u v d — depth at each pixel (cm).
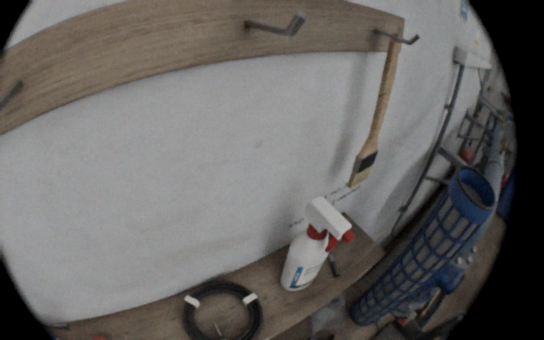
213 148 28.6
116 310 37.1
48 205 20.0
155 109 22.3
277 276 47.6
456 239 31.4
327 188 48.9
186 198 30.6
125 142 22.3
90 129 19.5
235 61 23.8
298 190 43.2
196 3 16.7
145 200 27.4
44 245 21.6
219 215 35.8
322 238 35.2
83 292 29.7
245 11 19.2
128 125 21.6
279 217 45.0
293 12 21.4
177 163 27.1
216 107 25.8
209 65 22.7
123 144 22.3
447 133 105.1
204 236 36.8
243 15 19.3
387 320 63.8
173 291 42.2
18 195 17.0
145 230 29.9
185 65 19.5
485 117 202.0
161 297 41.5
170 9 16.0
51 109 14.7
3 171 14.7
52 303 26.8
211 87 24.2
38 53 11.6
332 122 37.6
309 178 42.9
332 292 43.6
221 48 20.3
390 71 28.2
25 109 13.0
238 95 26.4
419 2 33.2
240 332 37.3
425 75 49.6
